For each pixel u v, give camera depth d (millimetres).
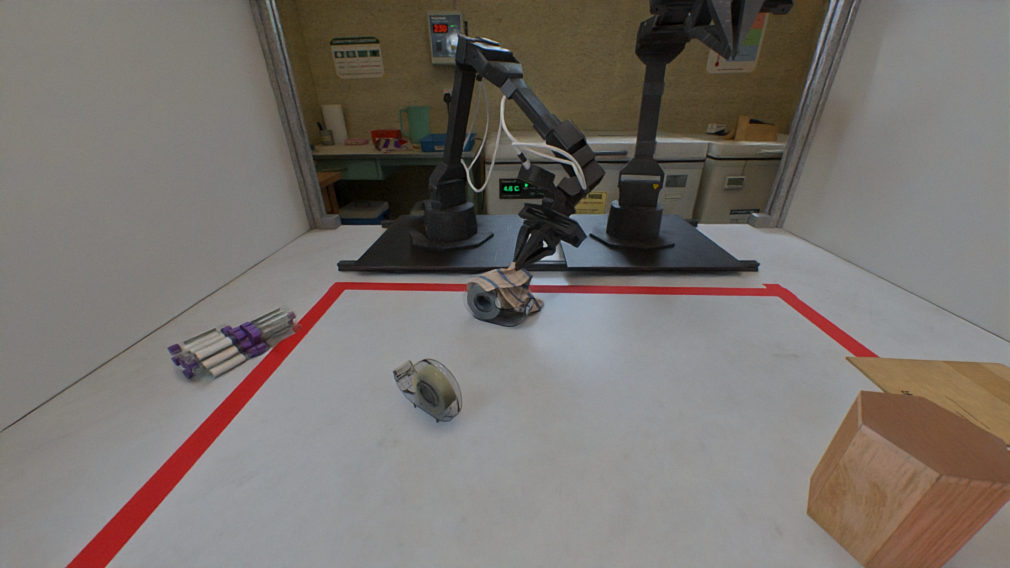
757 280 765
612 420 441
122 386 501
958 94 635
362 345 579
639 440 415
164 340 596
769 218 1047
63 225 494
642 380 502
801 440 412
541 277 788
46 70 476
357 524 336
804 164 976
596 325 622
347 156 1850
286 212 977
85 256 520
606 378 506
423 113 2129
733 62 2181
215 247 746
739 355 547
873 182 787
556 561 308
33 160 463
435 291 736
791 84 2232
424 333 606
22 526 337
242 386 498
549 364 533
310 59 2193
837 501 313
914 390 473
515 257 631
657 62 784
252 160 851
